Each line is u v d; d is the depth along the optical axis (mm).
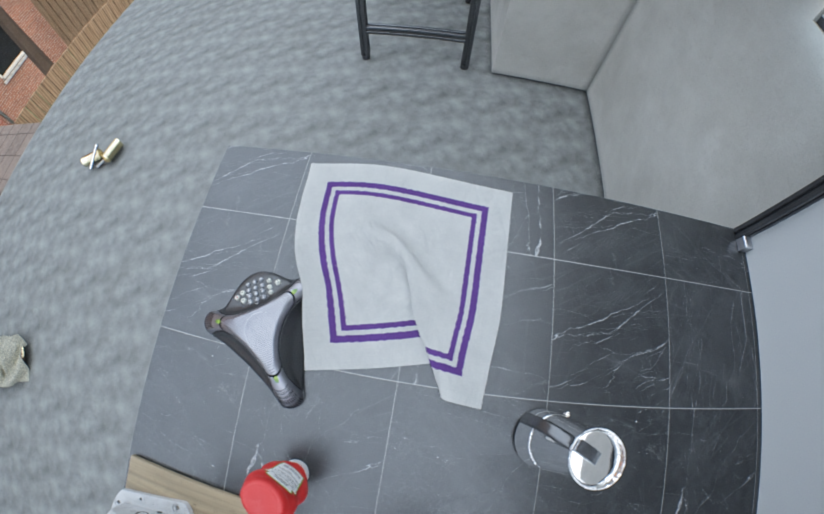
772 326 520
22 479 1041
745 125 703
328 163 700
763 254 571
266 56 1950
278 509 348
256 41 2015
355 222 644
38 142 1793
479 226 646
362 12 1604
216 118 1768
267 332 535
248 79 1876
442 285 600
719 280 603
